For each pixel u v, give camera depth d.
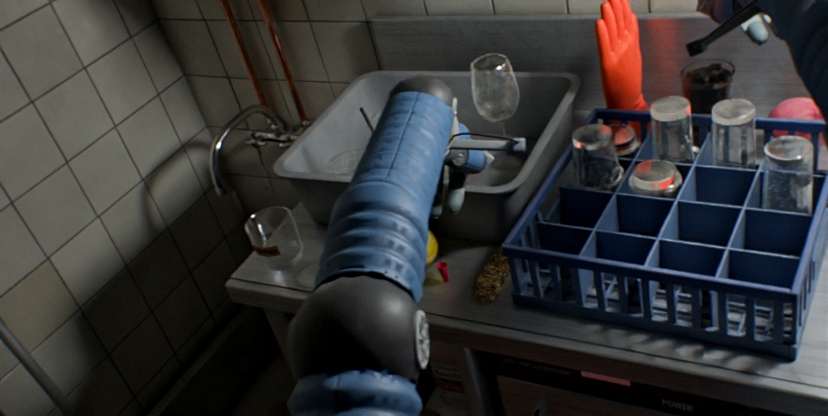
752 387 1.101
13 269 1.872
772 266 1.169
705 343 1.167
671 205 1.304
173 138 2.226
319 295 0.660
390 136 0.854
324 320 0.639
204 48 2.141
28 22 1.846
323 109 2.089
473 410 1.471
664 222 1.330
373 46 1.900
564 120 1.543
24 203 1.878
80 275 2.021
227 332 2.428
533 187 1.436
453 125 1.084
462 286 1.366
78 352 2.041
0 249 1.842
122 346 2.153
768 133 1.375
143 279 2.187
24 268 1.894
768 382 1.096
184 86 2.242
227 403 2.445
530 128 1.675
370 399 0.617
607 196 1.350
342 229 0.728
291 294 1.442
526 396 1.422
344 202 0.750
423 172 0.821
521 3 1.672
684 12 1.534
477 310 1.313
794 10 0.749
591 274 1.286
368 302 0.644
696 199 1.394
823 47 0.677
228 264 2.458
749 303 1.093
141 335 2.202
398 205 0.739
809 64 0.692
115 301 2.118
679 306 1.232
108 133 2.048
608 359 1.186
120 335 2.143
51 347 1.976
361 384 0.620
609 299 1.259
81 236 2.011
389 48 1.848
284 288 1.461
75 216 1.992
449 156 1.122
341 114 1.700
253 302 1.499
